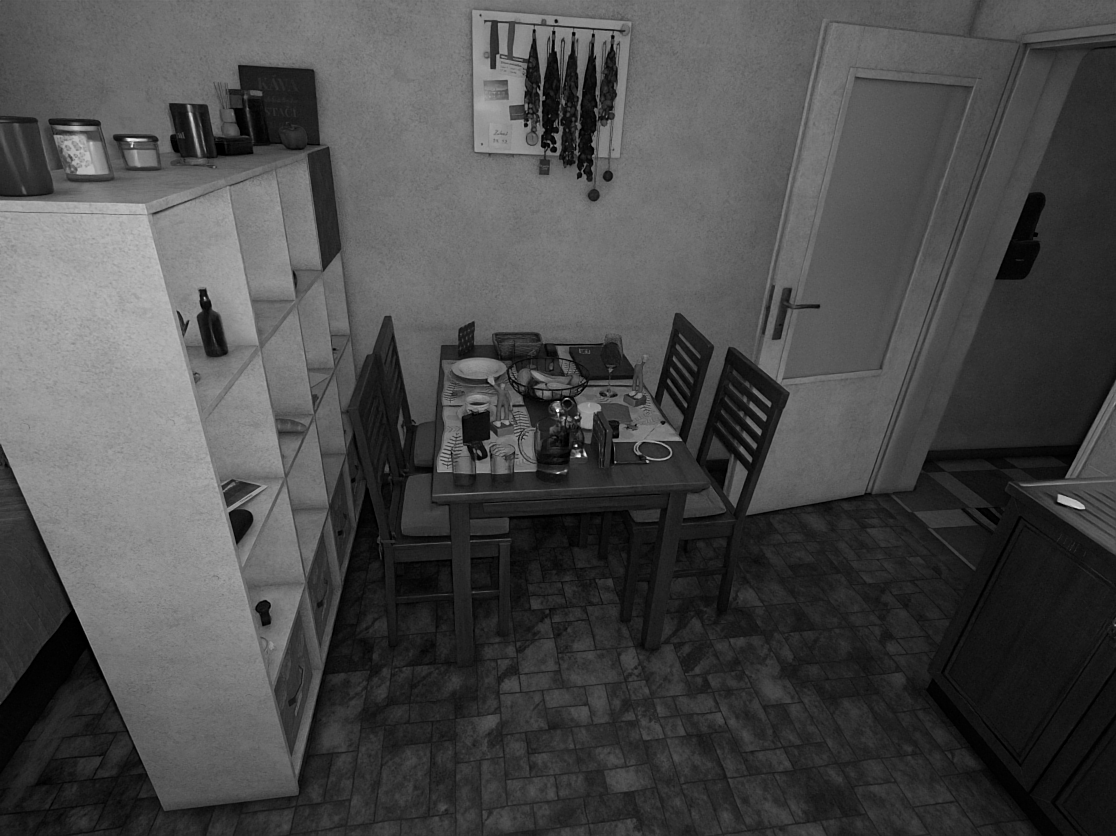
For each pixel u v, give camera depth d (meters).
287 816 1.562
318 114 2.178
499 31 2.126
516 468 1.740
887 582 2.471
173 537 1.183
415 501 2.005
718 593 2.368
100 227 0.912
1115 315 3.130
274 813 1.567
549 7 2.131
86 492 1.111
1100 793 1.420
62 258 0.924
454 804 1.608
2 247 0.905
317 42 2.078
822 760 1.767
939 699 1.948
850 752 1.794
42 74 2.006
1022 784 1.615
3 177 0.893
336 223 2.302
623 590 2.164
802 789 1.688
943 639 1.872
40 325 0.965
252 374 1.429
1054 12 2.043
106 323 0.978
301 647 1.770
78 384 1.017
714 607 2.299
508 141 2.295
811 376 2.549
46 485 1.093
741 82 2.340
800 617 2.273
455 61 2.165
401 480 2.186
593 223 2.507
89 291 0.952
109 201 0.912
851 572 2.515
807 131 2.042
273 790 1.585
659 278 2.663
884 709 1.932
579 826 1.573
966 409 3.275
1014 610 1.631
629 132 2.363
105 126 2.099
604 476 1.730
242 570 1.259
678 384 2.465
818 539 2.704
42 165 0.923
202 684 1.374
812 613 2.295
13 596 1.652
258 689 1.408
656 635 2.066
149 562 1.202
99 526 1.148
